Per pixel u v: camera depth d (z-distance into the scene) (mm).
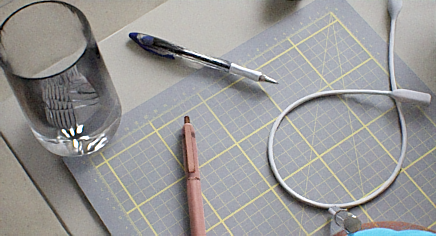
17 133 668
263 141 657
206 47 706
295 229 620
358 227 490
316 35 706
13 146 662
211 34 712
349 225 490
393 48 695
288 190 631
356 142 655
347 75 685
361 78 684
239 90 680
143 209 630
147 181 641
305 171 643
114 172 646
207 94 679
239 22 718
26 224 1411
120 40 711
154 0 1639
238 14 722
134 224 624
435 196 631
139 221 625
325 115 667
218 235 619
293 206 629
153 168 647
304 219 624
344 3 722
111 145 657
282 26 711
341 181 638
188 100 676
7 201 1432
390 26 713
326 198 632
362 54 695
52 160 656
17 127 671
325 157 649
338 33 706
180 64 698
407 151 650
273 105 673
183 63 698
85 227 627
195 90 681
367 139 656
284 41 703
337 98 675
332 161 647
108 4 1636
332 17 714
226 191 636
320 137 657
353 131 660
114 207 631
